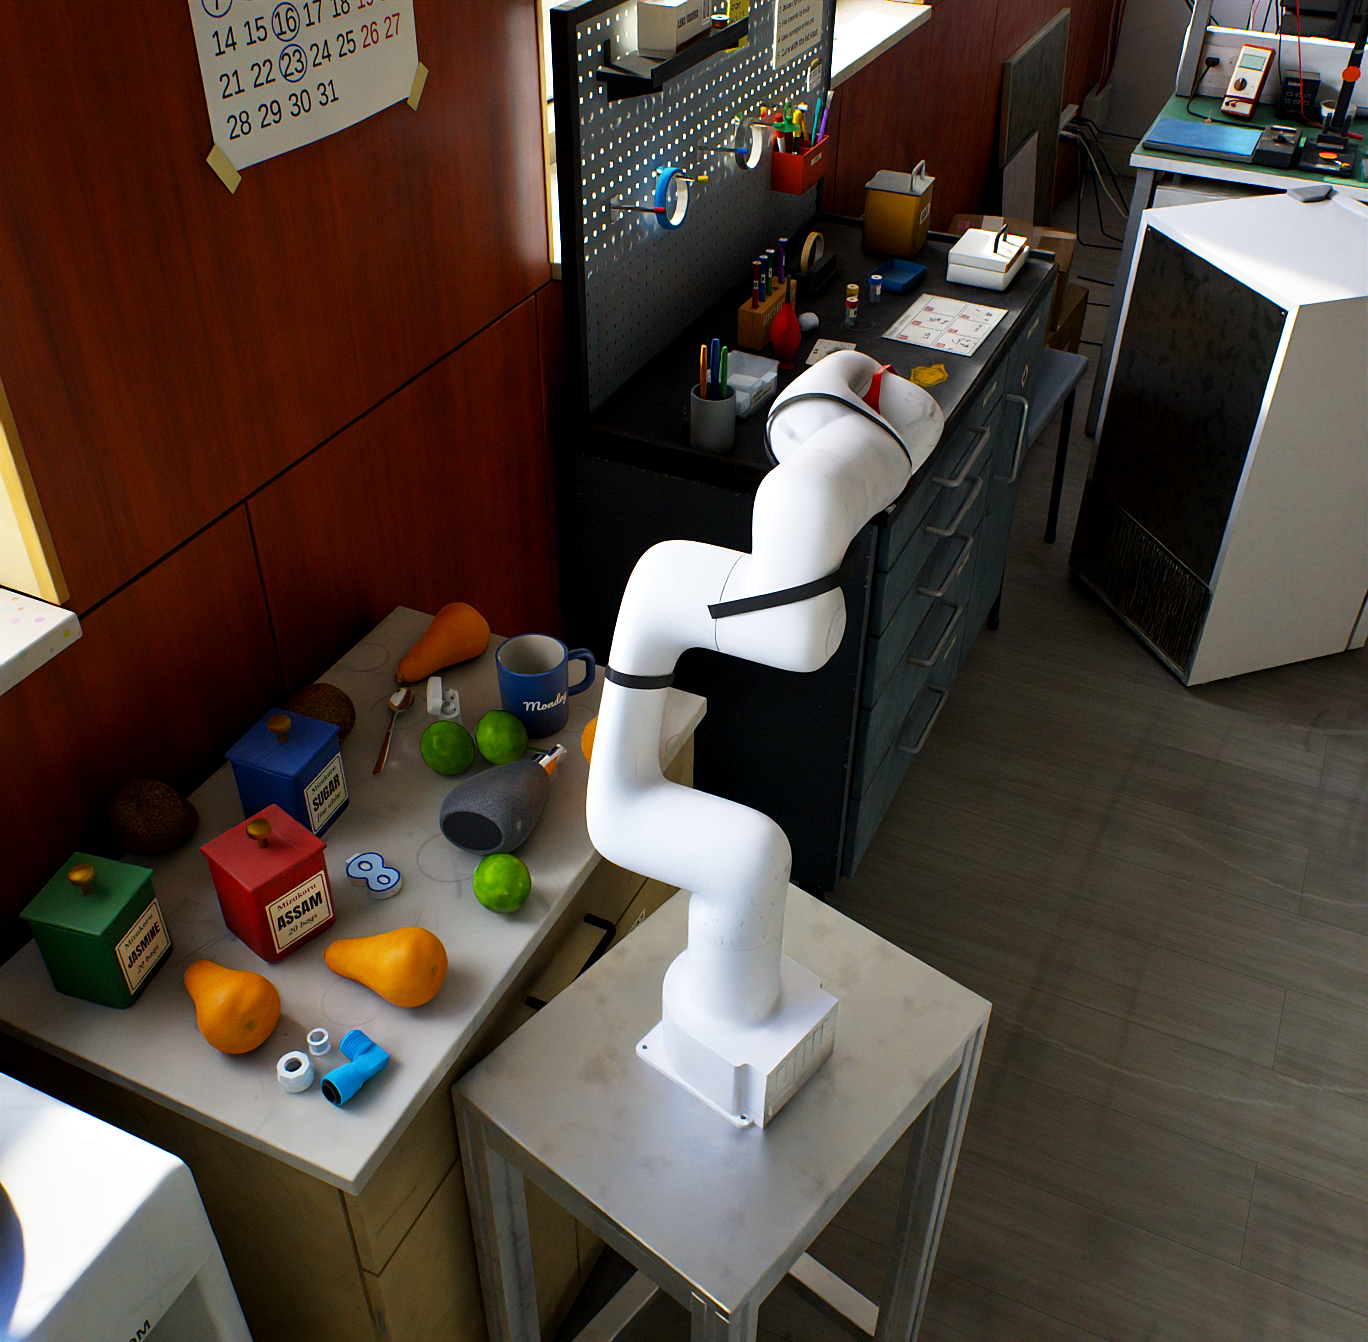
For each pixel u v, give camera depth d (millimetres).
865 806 2268
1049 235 3858
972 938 2408
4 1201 947
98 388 1239
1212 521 2759
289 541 1549
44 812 1319
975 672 2994
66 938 1196
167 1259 978
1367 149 3404
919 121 3322
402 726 1558
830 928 1402
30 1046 1270
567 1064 1269
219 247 1328
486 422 1868
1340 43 3563
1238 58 3651
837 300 2387
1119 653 3055
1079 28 4750
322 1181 1167
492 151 1706
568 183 1791
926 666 2253
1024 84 4109
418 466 1746
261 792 1373
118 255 1219
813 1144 1209
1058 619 3151
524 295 1869
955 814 2649
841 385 1138
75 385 1215
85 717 1334
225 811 1447
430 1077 1199
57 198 1145
